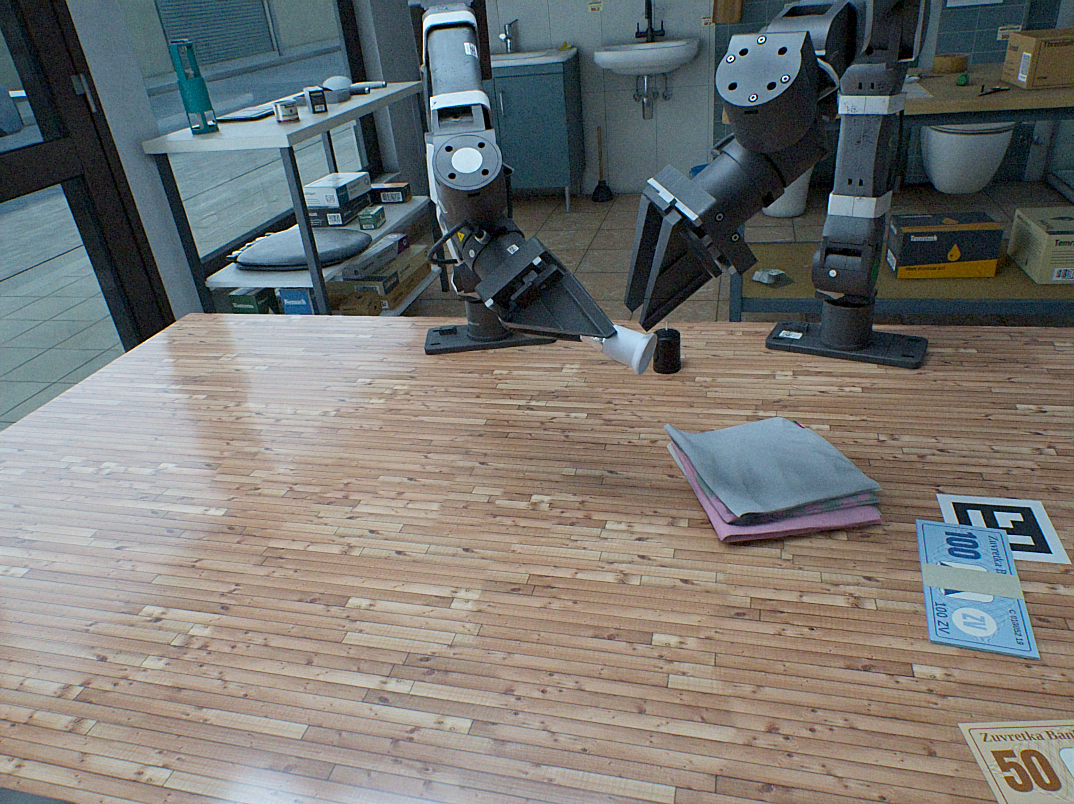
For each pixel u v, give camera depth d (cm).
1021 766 48.1
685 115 452.3
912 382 90.7
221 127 250.3
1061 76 212.6
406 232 430.6
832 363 96.6
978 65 261.1
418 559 70.8
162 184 250.3
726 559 67.1
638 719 53.7
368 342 115.3
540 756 51.9
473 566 69.2
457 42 83.2
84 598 70.2
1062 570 62.4
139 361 116.8
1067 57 210.2
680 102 449.4
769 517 69.7
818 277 93.0
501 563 69.3
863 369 94.5
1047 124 412.7
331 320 124.4
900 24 78.3
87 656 63.7
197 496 83.1
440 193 67.8
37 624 67.7
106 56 226.6
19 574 74.1
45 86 209.7
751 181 61.6
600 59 410.3
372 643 62.2
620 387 96.0
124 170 234.8
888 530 68.5
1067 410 82.6
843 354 96.8
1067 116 209.4
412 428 91.8
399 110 418.5
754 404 89.6
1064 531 66.4
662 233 62.6
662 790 49.0
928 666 55.4
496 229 72.0
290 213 338.5
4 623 68.2
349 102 277.2
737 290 253.9
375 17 387.8
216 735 55.7
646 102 427.1
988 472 74.5
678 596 63.7
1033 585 61.3
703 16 425.1
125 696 59.6
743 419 86.9
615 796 48.9
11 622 68.2
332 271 258.5
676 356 97.0
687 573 66.0
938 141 372.9
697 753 51.0
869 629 58.9
